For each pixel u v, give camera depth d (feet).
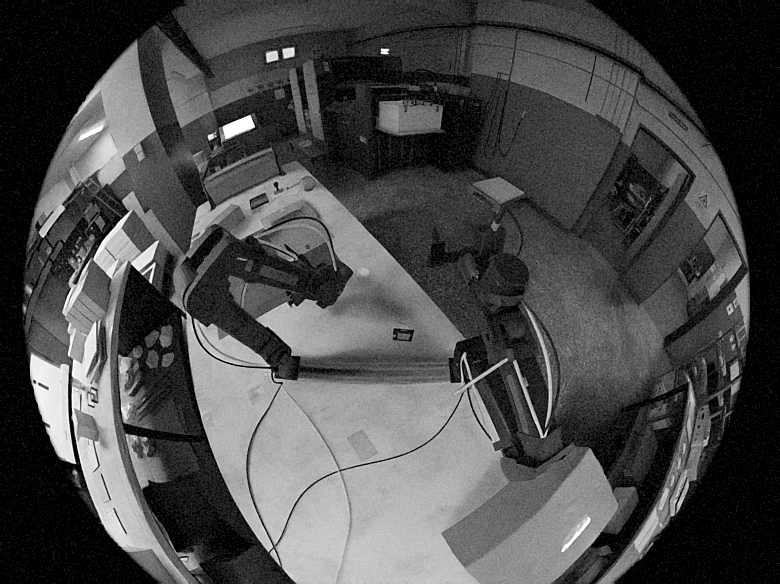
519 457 0.814
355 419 1.611
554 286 6.007
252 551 1.531
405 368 1.785
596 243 7.590
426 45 6.707
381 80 7.718
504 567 0.462
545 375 4.479
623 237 8.452
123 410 2.378
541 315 5.424
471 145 8.850
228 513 2.068
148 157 2.446
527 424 0.800
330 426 1.571
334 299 1.730
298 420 1.582
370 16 5.776
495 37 3.636
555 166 6.370
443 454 1.443
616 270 6.655
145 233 6.164
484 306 1.142
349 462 1.413
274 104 12.477
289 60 9.427
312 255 2.569
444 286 5.943
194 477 2.334
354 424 1.588
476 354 1.392
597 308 5.528
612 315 5.352
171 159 3.161
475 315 5.450
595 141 4.062
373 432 1.555
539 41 2.449
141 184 2.770
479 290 1.094
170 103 2.520
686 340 2.860
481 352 1.397
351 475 1.353
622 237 8.423
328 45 9.591
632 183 10.186
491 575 0.440
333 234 2.778
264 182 3.854
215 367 1.777
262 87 10.429
